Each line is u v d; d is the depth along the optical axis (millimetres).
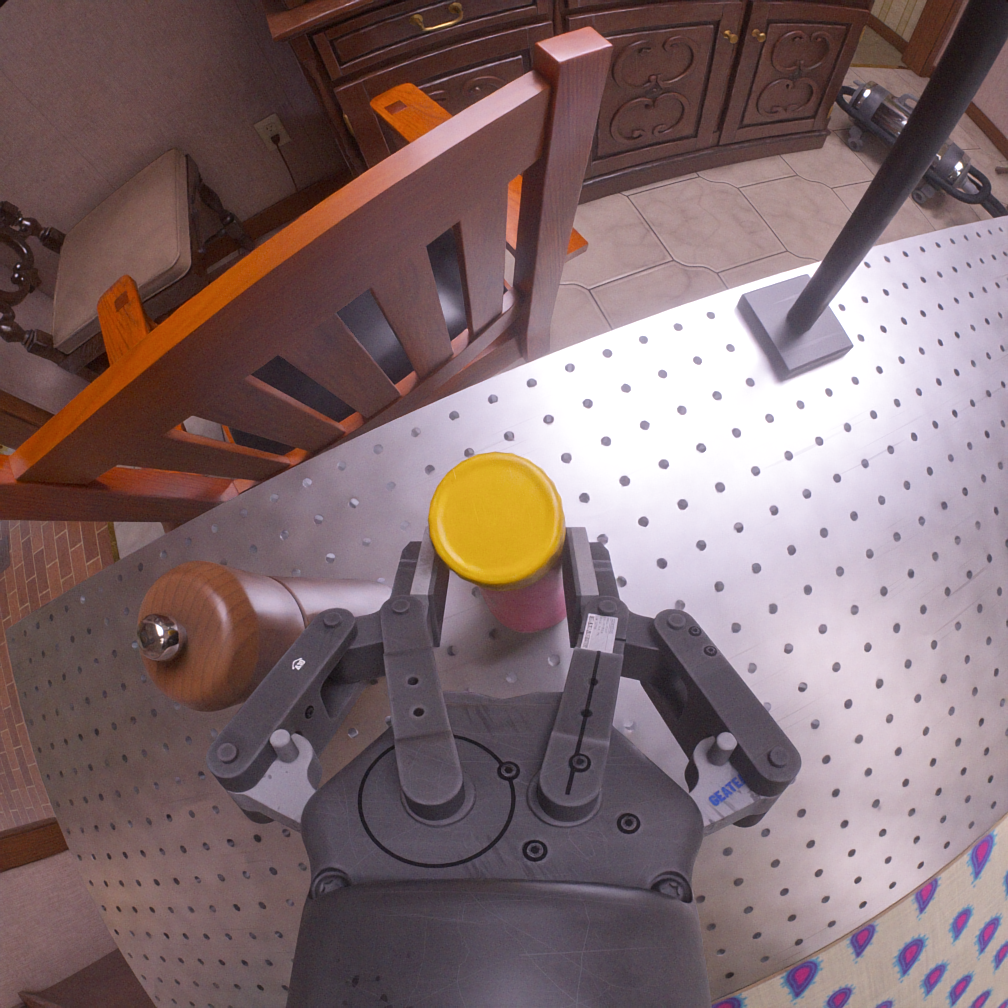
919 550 270
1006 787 226
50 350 882
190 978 257
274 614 158
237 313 271
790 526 284
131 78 731
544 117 302
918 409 286
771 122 1176
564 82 267
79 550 1316
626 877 82
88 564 1303
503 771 102
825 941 226
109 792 294
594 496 299
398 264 349
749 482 291
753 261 1257
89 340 929
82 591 326
